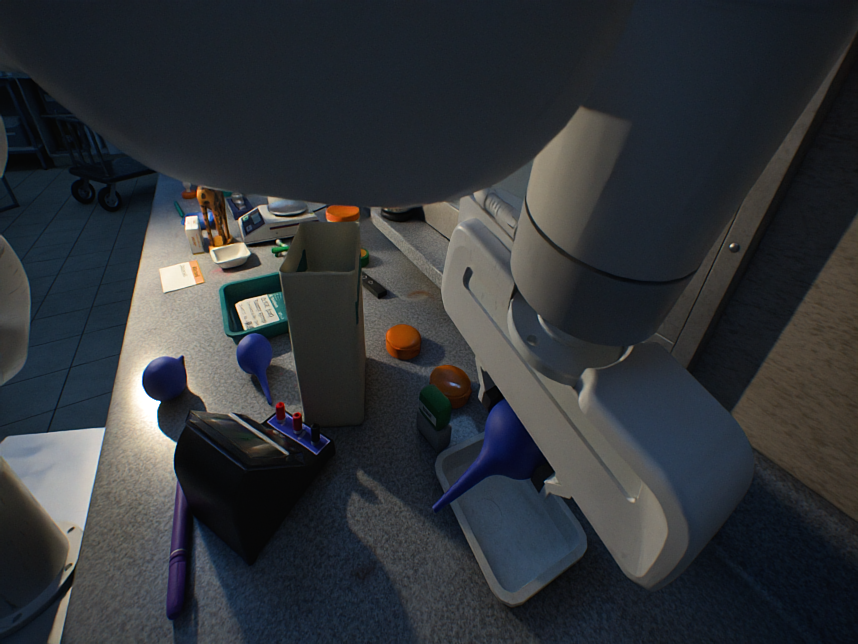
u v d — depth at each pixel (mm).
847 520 285
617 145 99
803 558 305
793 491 305
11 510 402
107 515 359
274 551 342
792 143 254
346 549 347
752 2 73
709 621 318
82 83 63
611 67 94
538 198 132
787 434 314
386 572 333
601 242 115
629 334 135
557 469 197
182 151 69
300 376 412
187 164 72
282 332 598
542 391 191
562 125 61
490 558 345
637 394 148
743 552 346
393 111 54
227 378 516
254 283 684
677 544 132
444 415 411
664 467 129
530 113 54
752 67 79
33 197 3703
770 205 272
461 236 222
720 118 86
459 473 415
